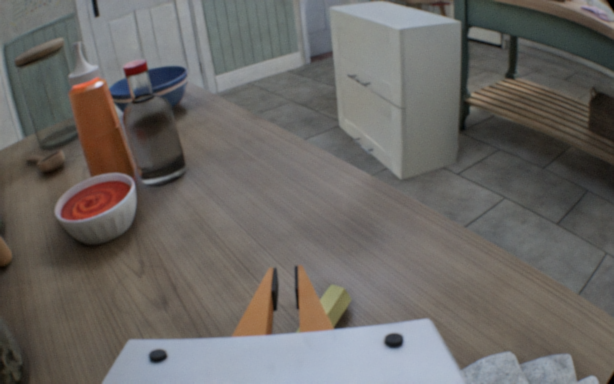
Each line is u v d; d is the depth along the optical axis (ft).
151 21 10.305
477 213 6.260
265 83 12.282
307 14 13.426
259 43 12.271
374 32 6.608
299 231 1.448
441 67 6.466
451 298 1.123
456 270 1.210
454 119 7.039
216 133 2.195
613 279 4.613
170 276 1.320
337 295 1.098
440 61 6.408
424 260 1.263
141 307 1.213
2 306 1.227
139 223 1.585
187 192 1.736
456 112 6.985
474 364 0.900
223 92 12.046
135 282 1.308
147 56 10.600
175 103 2.478
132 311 1.201
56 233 1.583
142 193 1.770
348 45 7.705
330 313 1.058
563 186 6.551
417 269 1.235
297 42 12.975
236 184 1.747
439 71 6.489
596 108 6.359
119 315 1.190
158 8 10.236
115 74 10.291
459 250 1.279
